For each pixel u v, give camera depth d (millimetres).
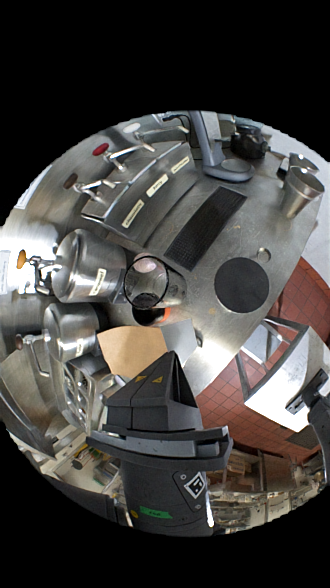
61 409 590
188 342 234
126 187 169
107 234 416
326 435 99
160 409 60
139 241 342
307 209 215
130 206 220
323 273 733
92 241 208
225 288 202
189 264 352
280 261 291
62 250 187
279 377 312
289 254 279
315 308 979
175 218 341
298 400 292
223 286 202
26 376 231
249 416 1322
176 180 239
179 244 350
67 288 201
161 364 116
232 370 1295
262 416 1280
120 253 310
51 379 439
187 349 221
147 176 172
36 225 115
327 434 99
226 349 366
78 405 516
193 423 82
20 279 154
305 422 297
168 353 145
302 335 287
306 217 227
